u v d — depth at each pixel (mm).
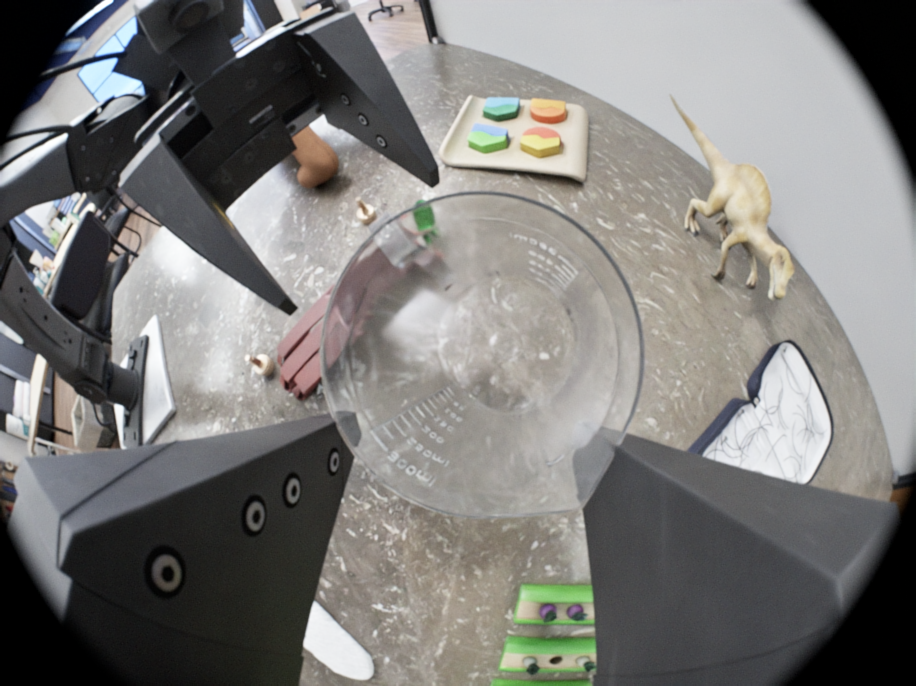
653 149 374
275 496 50
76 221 1036
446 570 246
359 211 382
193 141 109
